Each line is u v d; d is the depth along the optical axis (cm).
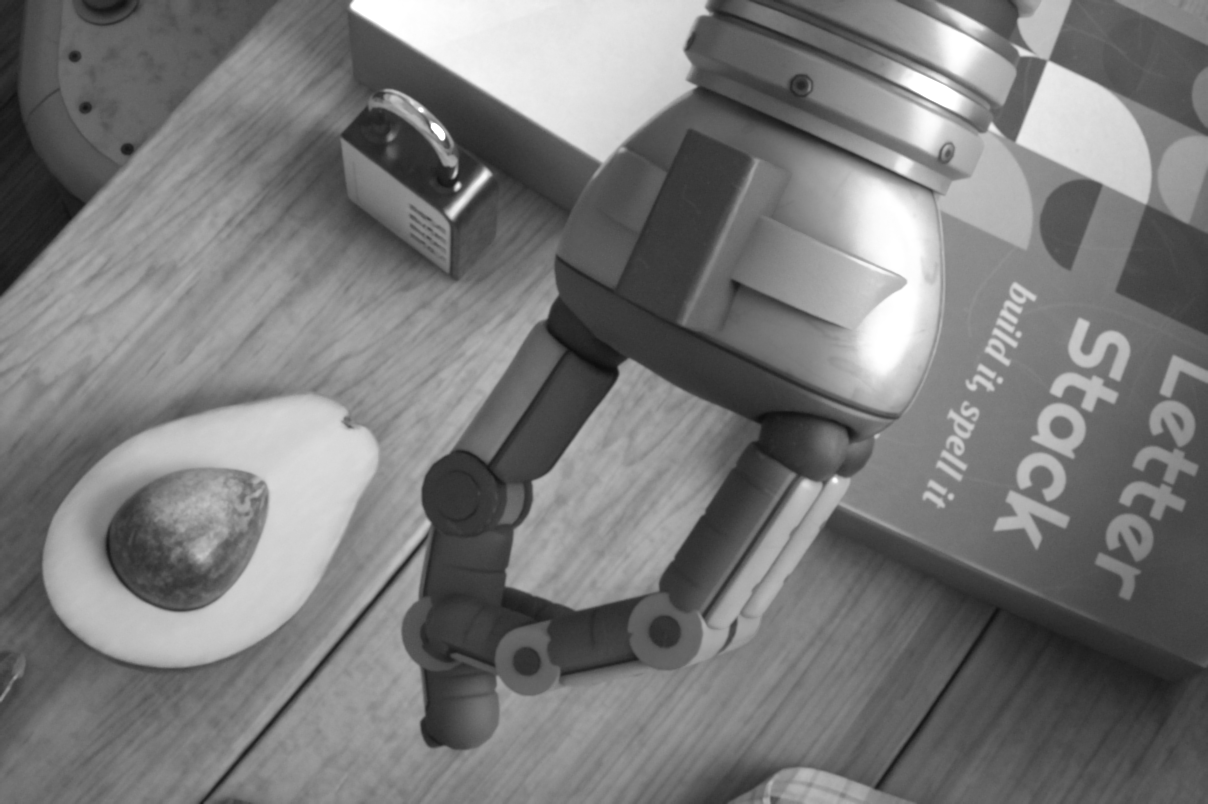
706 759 48.4
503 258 56.1
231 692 49.1
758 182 29.1
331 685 49.3
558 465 52.8
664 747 48.6
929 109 30.2
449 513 33.6
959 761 48.3
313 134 58.1
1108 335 52.6
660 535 51.8
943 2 30.4
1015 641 50.2
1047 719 48.9
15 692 48.7
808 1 30.4
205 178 57.2
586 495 52.4
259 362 54.2
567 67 59.2
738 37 31.1
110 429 53.0
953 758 48.4
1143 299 53.2
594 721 49.0
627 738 48.7
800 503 30.1
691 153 29.3
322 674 49.5
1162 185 55.2
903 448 50.8
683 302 28.7
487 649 31.8
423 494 34.0
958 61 30.2
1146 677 49.5
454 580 33.3
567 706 49.2
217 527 46.6
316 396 52.0
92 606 45.8
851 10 30.1
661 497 52.4
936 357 52.3
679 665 30.0
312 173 57.4
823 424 30.1
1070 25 58.0
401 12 59.7
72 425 53.0
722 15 32.1
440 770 48.2
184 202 56.8
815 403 29.9
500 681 49.5
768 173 29.3
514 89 58.7
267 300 55.2
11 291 55.1
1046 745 48.5
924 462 50.6
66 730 48.3
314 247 56.1
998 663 49.8
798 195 30.2
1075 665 49.7
